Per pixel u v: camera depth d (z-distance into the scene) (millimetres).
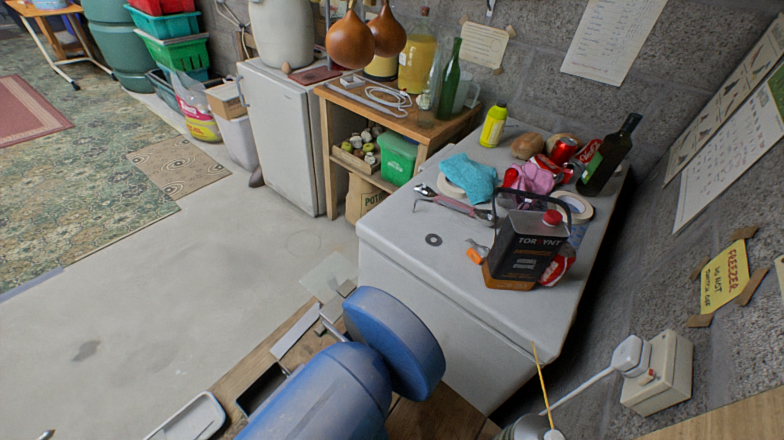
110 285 1576
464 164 982
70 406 1201
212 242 1820
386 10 388
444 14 1376
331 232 1945
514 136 1258
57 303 1488
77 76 3224
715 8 898
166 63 2527
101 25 2645
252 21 1485
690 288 482
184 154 2400
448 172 962
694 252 532
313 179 1792
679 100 1043
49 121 2578
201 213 1979
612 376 552
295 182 1884
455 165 973
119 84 3165
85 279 1589
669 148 1114
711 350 366
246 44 2314
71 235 1772
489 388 844
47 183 2059
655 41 1008
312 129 1597
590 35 1099
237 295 1589
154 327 1441
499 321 679
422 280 803
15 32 3994
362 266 947
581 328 880
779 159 456
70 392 1233
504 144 1206
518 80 1323
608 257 1051
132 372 1301
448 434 487
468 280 735
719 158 647
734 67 931
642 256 752
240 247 1809
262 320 1504
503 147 1189
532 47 1230
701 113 970
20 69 3241
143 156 2344
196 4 2562
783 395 193
